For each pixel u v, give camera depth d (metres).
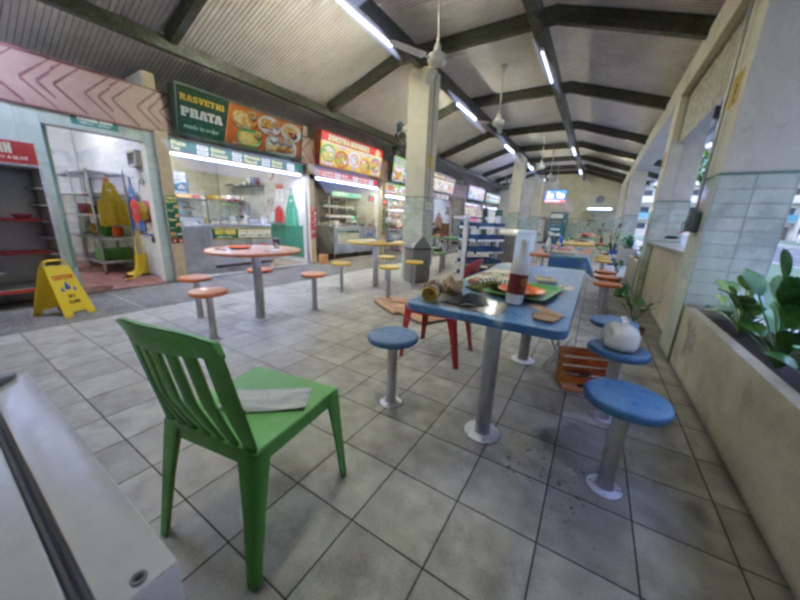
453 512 1.201
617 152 10.301
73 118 3.791
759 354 1.730
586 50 5.012
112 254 5.396
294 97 5.694
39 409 0.380
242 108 5.243
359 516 1.171
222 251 2.884
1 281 3.495
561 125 8.924
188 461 1.399
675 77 4.904
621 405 1.164
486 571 1.001
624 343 1.623
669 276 3.528
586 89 6.204
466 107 6.833
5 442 0.346
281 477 1.332
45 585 0.204
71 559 0.233
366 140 8.583
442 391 2.050
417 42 5.150
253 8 4.036
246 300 4.036
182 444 1.500
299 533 1.100
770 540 1.099
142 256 5.262
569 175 17.497
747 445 1.338
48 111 3.618
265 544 1.059
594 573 1.006
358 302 4.135
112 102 4.047
